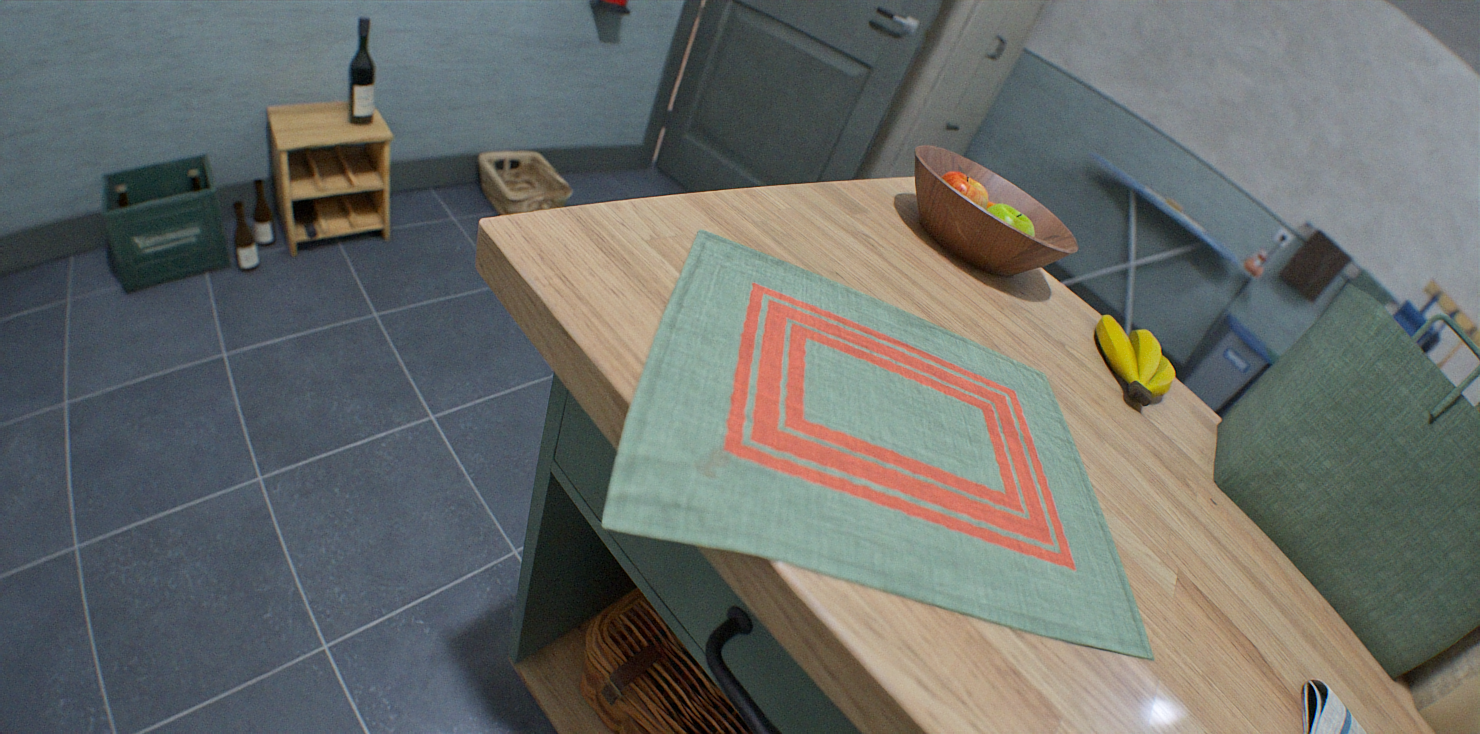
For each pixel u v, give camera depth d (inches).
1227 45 97.56
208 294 48.94
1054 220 27.27
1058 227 26.87
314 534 37.96
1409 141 74.72
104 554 29.21
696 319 14.84
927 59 110.89
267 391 44.58
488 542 43.24
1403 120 74.42
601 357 12.67
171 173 47.65
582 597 32.97
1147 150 118.27
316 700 30.21
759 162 91.61
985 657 10.13
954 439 14.93
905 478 13.11
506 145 81.21
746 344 14.79
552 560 25.70
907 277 21.72
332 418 45.51
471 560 41.63
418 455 46.38
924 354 17.68
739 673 15.09
